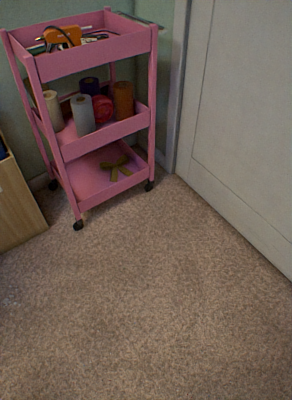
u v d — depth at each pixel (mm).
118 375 838
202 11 801
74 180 1270
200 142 1158
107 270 1095
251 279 1082
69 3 888
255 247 1165
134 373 844
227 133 996
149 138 1125
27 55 616
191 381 831
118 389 809
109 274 1084
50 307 980
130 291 1041
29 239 1170
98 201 1170
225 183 1146
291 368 854
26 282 1040
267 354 887
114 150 1415
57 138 1000
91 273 1083
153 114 1031
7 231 1053
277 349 898
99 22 955
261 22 668
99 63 751
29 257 1114
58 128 1012
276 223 994
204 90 986
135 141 1604
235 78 841
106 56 749
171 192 1380
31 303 985
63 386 804
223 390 812
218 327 955
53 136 813
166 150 1372
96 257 1132
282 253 1032
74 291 1029
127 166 1339
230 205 1181
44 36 675
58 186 1384
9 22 810
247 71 789
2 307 965
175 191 1385
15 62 849
